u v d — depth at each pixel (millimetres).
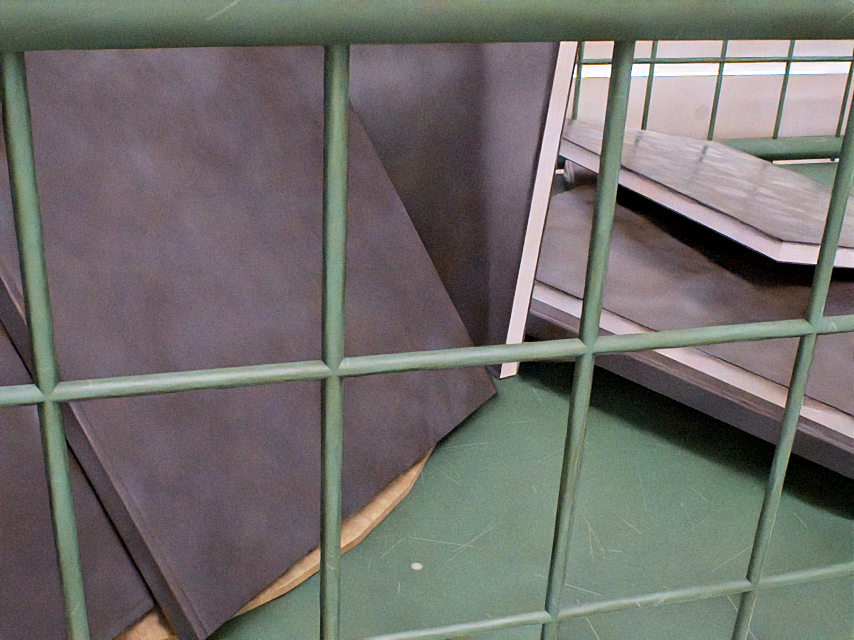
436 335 424
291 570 351
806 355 226
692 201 503
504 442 431
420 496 397
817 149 748
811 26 188
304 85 411
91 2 155
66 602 207
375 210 419
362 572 359
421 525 382
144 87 355
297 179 394
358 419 381
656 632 340
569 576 362
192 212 354
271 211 380
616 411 455
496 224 422
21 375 308
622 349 213
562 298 454
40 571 297
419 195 459
